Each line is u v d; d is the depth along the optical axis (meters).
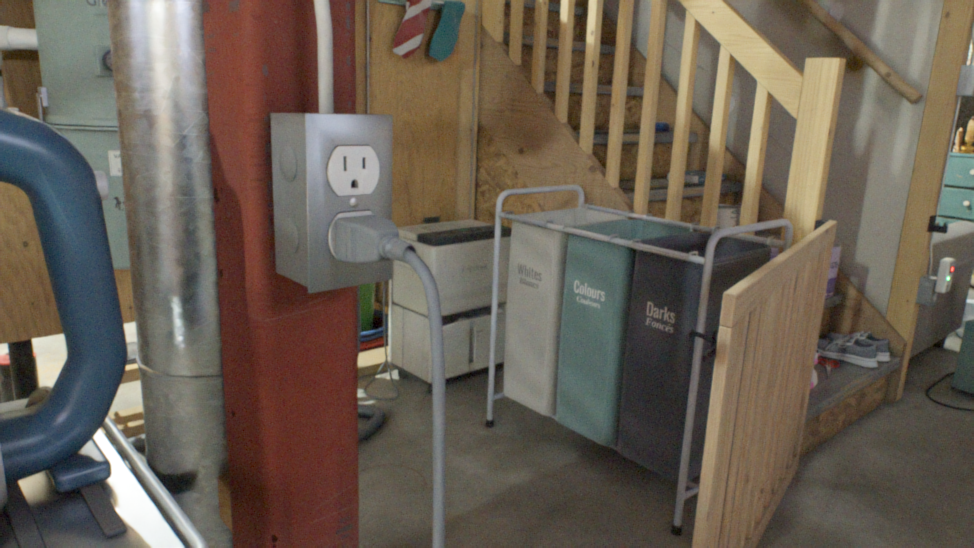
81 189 0.363
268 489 0.487
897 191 2.606
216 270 0.552
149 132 0.523
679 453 1.824
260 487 0.491
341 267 0.423
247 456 0.502
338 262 0.421
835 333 2.731
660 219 2.193
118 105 0.536
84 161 0.367
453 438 2.280
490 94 2.777
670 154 3.084
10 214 1.847
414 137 2.646
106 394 0.394
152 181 0.532
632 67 3.360
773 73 1.921
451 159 2.785
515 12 2.618
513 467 2.118
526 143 2.664
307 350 0.481
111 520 0.361
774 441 1.686
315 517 0.515
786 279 1.411
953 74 2.425
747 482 1.493
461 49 2.726
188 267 0.546
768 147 2.951
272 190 0.440
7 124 0.337
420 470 2.079
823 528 1.876
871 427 2.486
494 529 1.812
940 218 5.447
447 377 2.587
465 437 2.290
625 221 2.194
